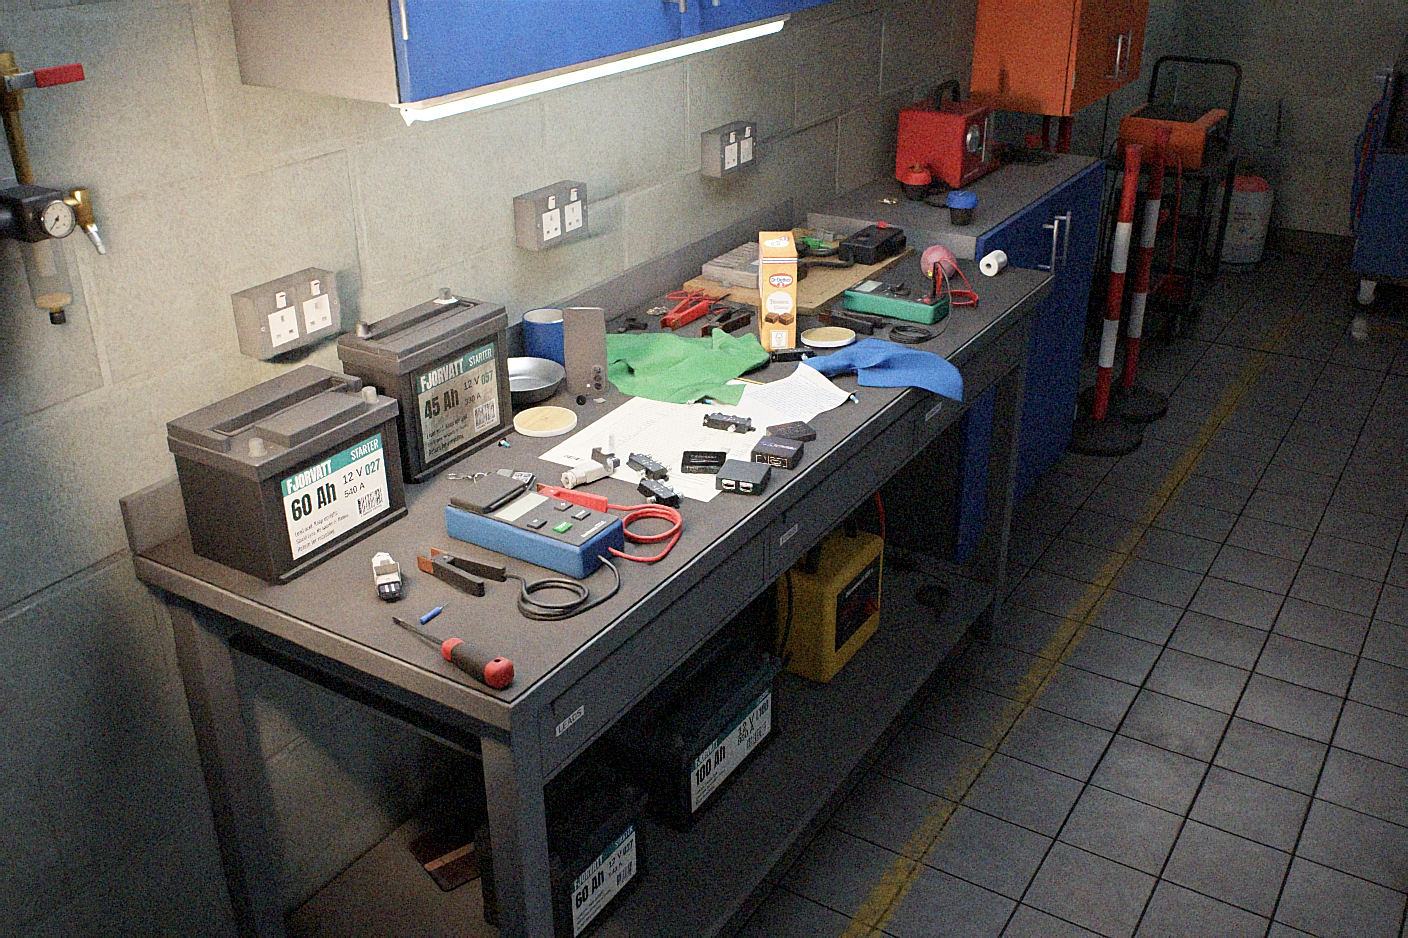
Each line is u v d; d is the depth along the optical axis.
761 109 2.910
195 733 1.944
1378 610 3.295
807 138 3.120
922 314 2.531
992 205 3.238
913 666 2.814
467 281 2.224
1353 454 4.097
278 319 1.836
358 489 1.777
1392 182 5.018
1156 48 5.533
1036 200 3.297
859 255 2.820
